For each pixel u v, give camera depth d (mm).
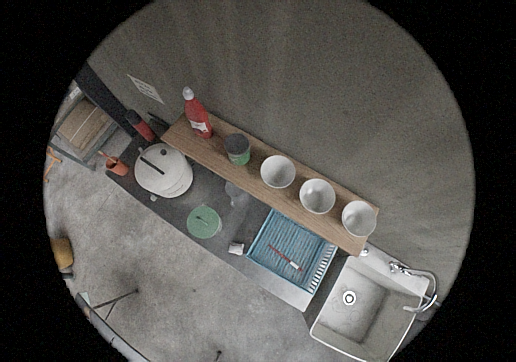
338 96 368
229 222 1091
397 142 376
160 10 385
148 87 855
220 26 363
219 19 348
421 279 967
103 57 811
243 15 316
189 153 696
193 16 368
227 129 727
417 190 458
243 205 1120
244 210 1112
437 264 744
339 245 611
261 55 381
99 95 1254
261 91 483
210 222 927
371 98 329
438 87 234
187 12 364
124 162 1189
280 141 647
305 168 686
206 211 942
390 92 297
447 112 255
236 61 434
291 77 392
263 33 332
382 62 262
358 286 1242
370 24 223
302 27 284
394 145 388
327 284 1056
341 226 629
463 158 295
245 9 302
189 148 702
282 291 991
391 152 410
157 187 911
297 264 1031
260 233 1059
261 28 324
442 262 697
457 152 297
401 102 299
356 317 1183
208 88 603
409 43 210
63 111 1373
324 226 628
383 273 981
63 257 1608
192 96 528
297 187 665
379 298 1217
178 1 341
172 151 955
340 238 617
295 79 391
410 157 387
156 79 742
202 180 1161
